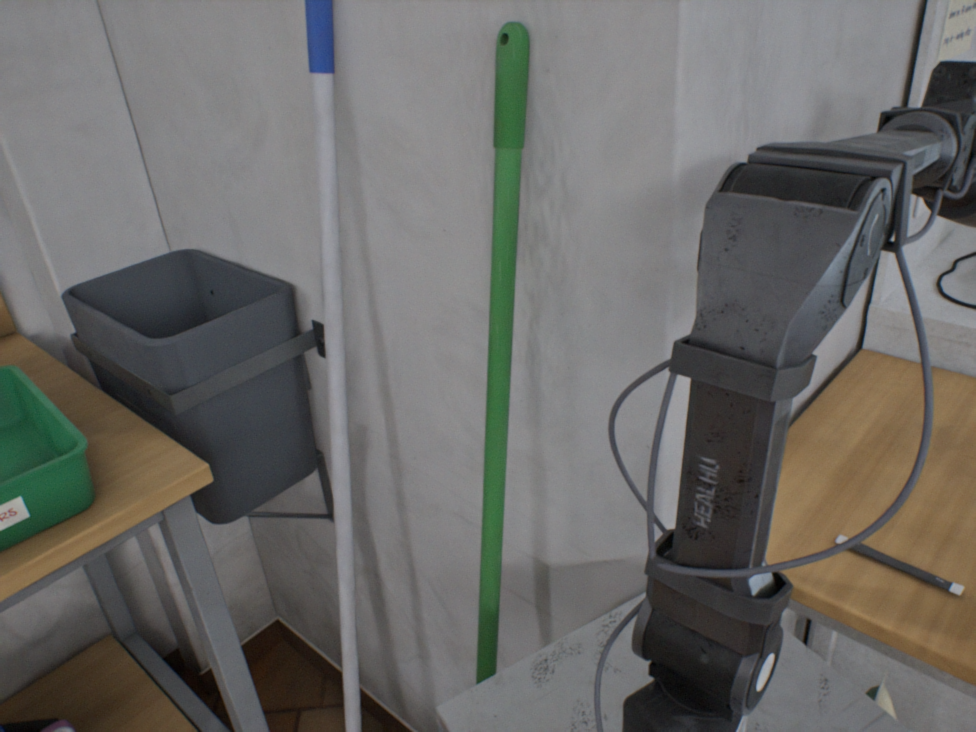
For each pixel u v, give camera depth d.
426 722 1.391
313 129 0.886
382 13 0.736
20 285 1.230
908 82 0.956
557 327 0.751
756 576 0.476
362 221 0.896
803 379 0.417
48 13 1.063
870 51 0.828
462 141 0.735
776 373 0.398
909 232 1.080
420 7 0.701
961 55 1.020
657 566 0.498
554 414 0.807
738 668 0.484
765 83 0.663
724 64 0.600
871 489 0.830
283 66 0.875
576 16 0.597
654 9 0.553
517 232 0.692
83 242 1.182
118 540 0.843
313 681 1.634
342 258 0.955
